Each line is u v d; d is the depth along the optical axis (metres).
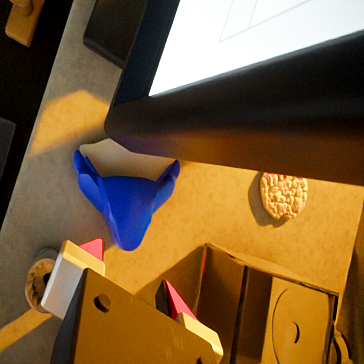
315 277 0.317
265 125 0.065
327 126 0.052
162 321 0.132
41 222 0.292
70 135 0.299
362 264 1.397
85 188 0.281
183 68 0.105
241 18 0.082
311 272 0.317
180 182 0.308
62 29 0.385
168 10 0.141
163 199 0.287
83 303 0.115
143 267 0.299
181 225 0.305
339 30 0.052
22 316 0.286
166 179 0.286
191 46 0.105
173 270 0.302
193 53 0.102
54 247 0.288
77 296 0.123
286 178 0.312
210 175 0.311
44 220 0.292
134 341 0.113
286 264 0.314
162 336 0.124
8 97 0.373
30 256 0.289
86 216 0.296
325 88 0.052
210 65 0.088
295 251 0.316
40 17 0.383
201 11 0.107
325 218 0.321
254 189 0.315
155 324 0.128
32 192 0.292
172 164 0.296
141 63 0.153
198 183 0.309
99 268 0.146
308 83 0.055
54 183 0.295
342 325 1.372
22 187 0.292
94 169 0.280
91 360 0.097
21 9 0.353
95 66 0.305
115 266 0.297
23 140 0.372
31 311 0.287
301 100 0.056
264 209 0.315
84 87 0.303
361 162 0.054
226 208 0.311
